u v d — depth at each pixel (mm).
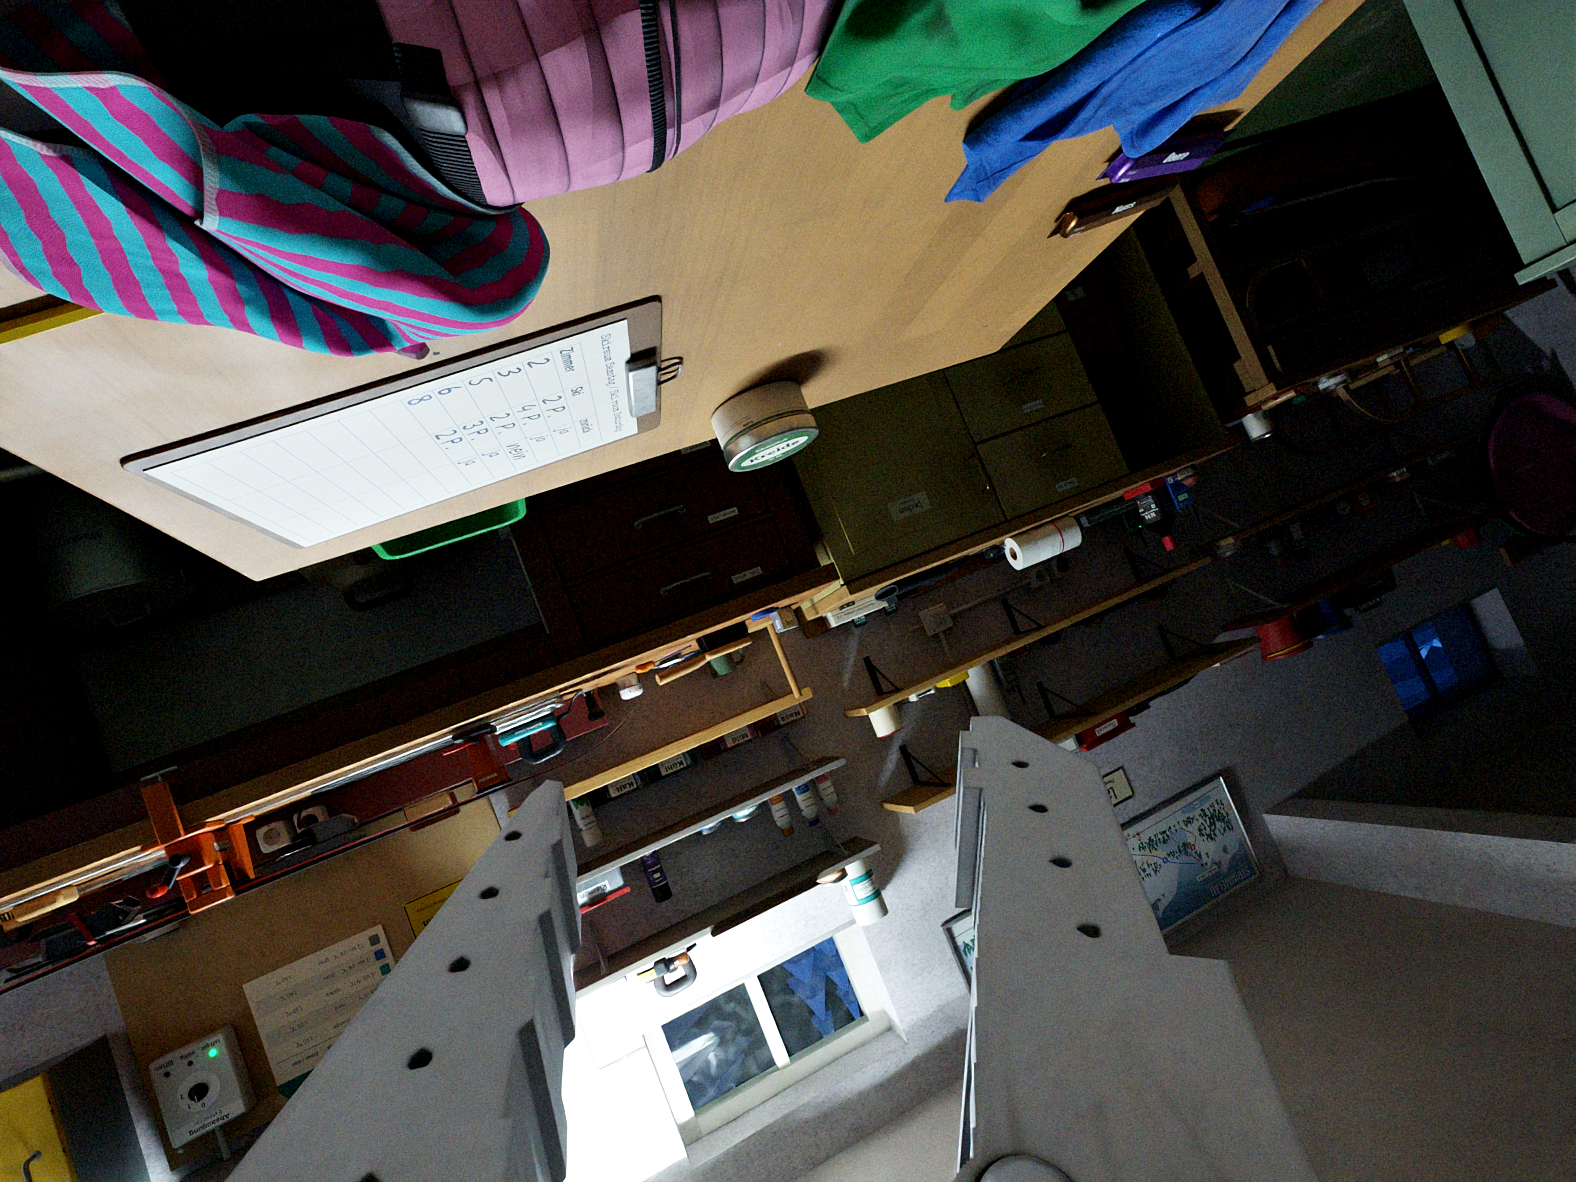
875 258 578
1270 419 2824
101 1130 1847
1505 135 1321
